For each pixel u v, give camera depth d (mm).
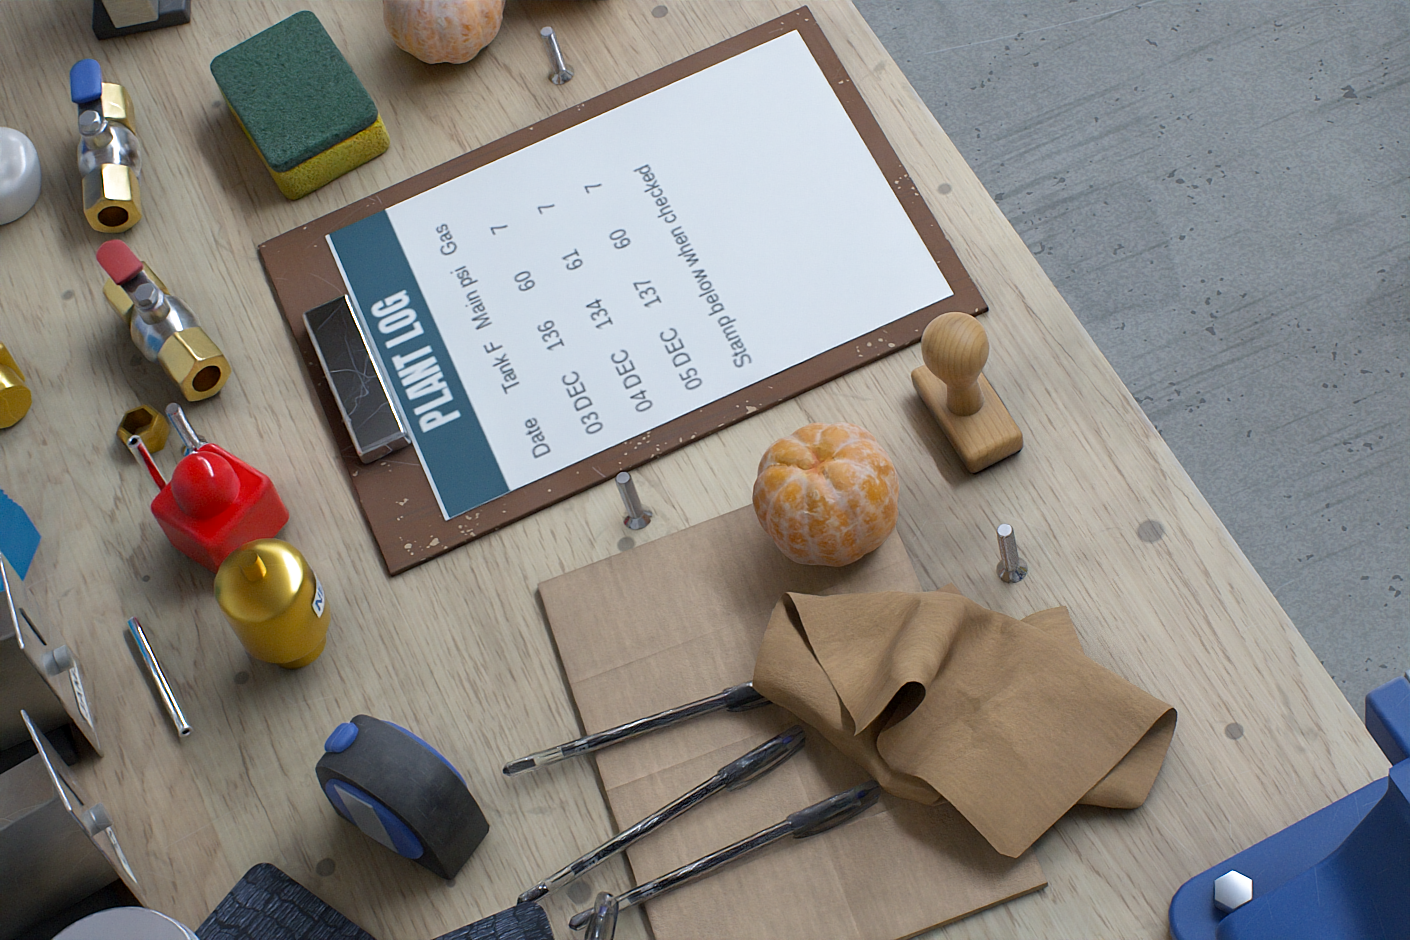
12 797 1274
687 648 1358
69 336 1539
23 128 1629
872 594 1330
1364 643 2307
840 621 1323
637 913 1293
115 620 1433
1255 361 2471
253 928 1317
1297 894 1162
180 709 1390
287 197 1559
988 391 1391
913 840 1283
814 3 1570
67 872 1313
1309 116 2603
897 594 1324
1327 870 1163
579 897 1303
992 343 1426
